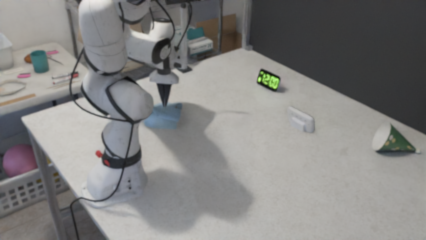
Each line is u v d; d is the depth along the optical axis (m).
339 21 1.828
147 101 1.191
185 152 1.587
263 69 1.981
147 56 1.454
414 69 1.627
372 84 1.802
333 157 1.563
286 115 1.800
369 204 1.362
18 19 2.401
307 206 1.354
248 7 2.224
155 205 1.358
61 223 2.135
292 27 2.058
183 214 1.325
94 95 1.233
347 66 1.874
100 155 1.360
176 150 1.598
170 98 1.918
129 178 1.360
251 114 1.807
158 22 1.477
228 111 1.827
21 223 2.343
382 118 1.782
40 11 2.452
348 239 1.243
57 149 1.602
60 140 1.650
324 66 1.979
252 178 1.466
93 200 1.333
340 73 1.918
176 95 1.941
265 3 2.150
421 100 1.647
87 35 1.086
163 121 1.713
